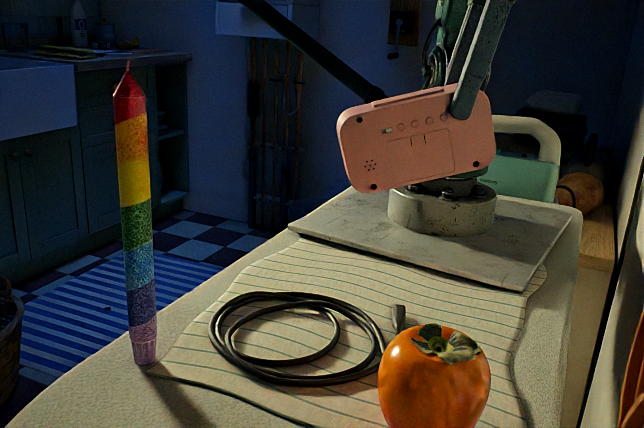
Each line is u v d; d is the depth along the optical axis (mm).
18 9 2860
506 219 856
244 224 3303
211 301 608
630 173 1255
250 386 474
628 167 1329
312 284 655
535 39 2460
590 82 2421
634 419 212
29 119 2310
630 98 1725
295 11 2582
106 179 2811
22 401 1789
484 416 453
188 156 3357
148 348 491
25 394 1820
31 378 1898
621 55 2349
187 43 3161
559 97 1955
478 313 610
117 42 3349
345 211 854
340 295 633
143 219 454
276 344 536
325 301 618
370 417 446
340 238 755
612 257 1146
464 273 678
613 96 2401
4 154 2285
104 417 433
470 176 772
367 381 490
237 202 3320
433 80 760
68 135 2546
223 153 3265
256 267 688
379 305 616
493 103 2602
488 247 750
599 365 1117
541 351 549
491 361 526
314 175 3071
